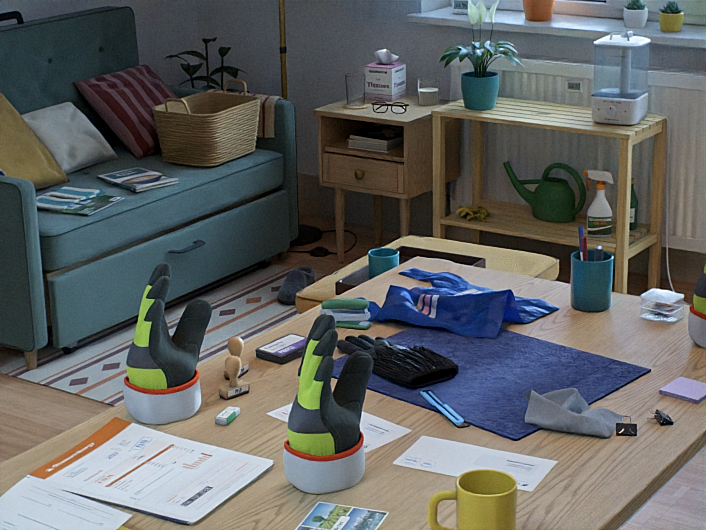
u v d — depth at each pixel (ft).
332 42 19.337
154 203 15.965
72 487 7.133
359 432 7.147
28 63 17.100
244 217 17.300
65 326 15.126
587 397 8.071
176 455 7.443
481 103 16.757
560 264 18.084
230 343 8.394
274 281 17.620
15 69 16.951
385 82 17.931
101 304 15.514
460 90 17.993
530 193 17.220
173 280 16.416
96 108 17.660
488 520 6.341
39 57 17.266
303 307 12.940
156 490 7.081
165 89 18.273
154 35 19.837
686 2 17.180
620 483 7.126
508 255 13.809
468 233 18.897
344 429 7.026
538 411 7.847
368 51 19.065
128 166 17.112
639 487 7.083
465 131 18.089
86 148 17.070
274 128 17.872
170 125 16.976
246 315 16.533
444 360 8.381
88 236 15.195
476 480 6.550
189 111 16.787
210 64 20.567
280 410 8.004
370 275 12.820
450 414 7.853
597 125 16.014
